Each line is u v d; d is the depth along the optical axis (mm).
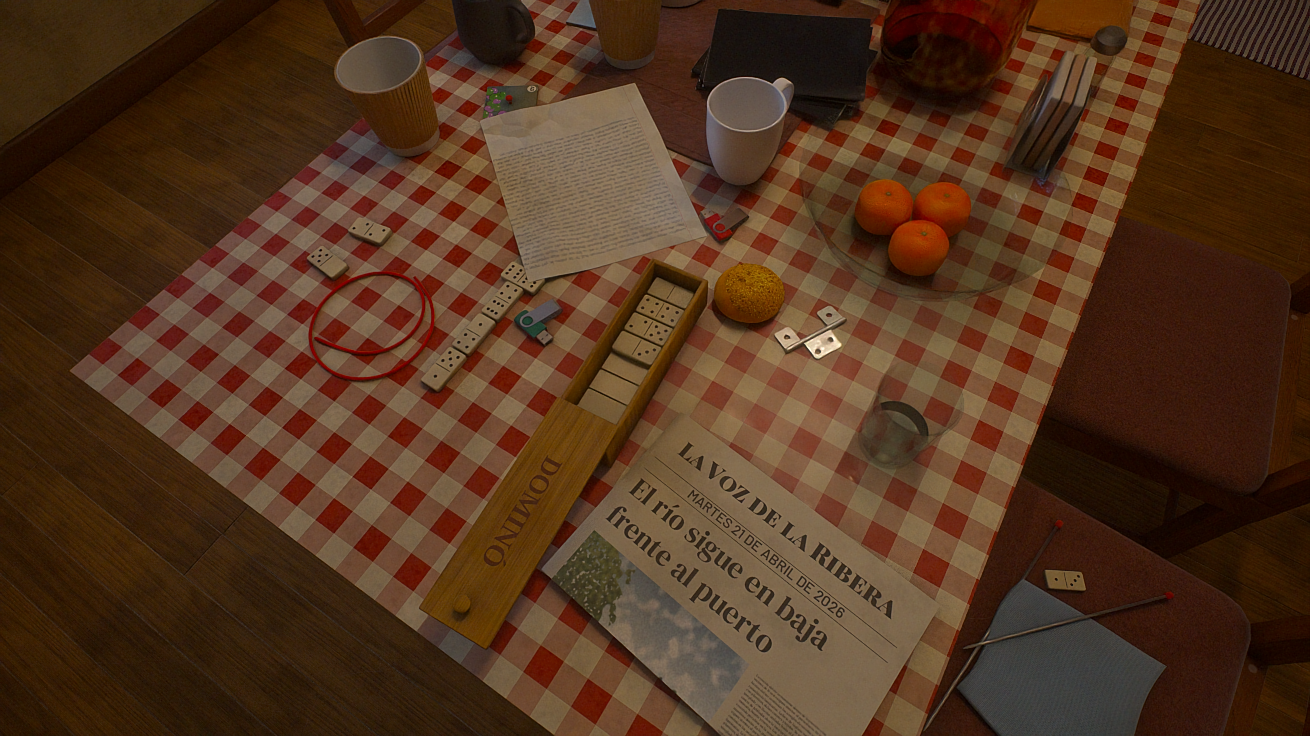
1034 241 766
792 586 582
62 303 1689
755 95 772
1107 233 769
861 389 682
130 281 1718
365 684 1253
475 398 687
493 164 843
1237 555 1328
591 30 967
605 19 846
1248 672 849
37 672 1277
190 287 763
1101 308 1065
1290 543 1336
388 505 635
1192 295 1072
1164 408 980
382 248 784
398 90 756
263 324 737
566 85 912
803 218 790
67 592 1347
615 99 889
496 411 679
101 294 1700
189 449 667
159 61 2047
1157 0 969
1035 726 785
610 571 591
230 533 1397
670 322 691
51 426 1525
